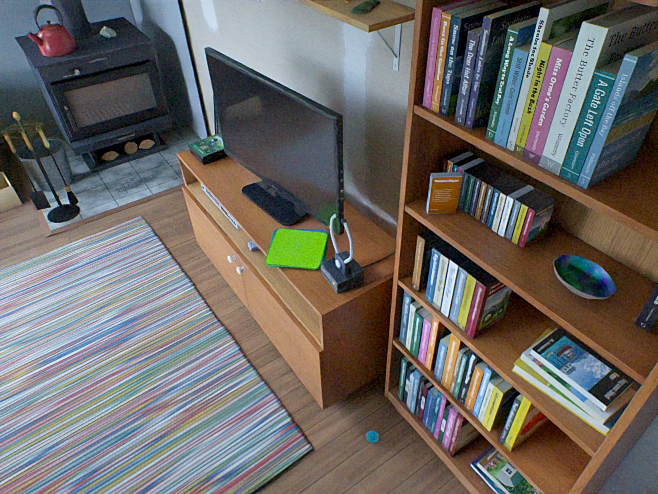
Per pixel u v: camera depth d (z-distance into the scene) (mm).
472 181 1165
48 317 2265
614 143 795
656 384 852
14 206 2904
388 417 1856
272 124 1675
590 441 1068
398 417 1855
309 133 1525
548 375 1139
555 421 1112
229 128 1948
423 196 1284
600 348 923
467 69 937
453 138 1225
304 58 1871
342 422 1846
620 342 928
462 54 956
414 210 1241
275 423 1844
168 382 1990
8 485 1713
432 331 1426
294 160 1671
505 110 901
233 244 2005
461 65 971
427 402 1633
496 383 1284
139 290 2374
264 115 1689
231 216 1880
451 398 1462
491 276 1168
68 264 2525
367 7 1303
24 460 1775
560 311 986
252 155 1900
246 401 1916
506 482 1521
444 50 964
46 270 2496
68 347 2136
